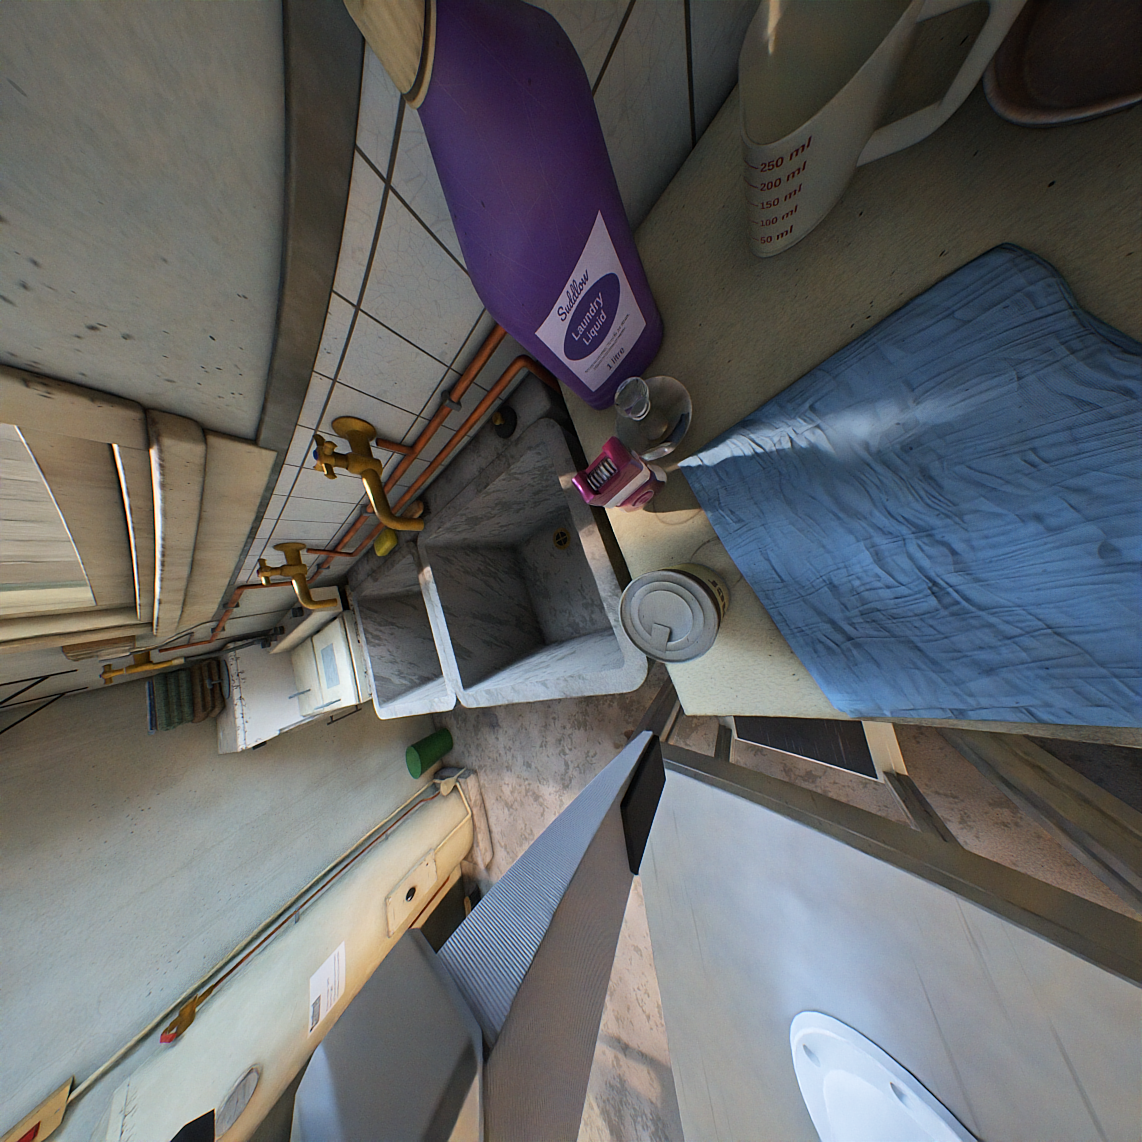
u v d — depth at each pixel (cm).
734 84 30.5
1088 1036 23.2
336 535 77.7
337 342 35.9
